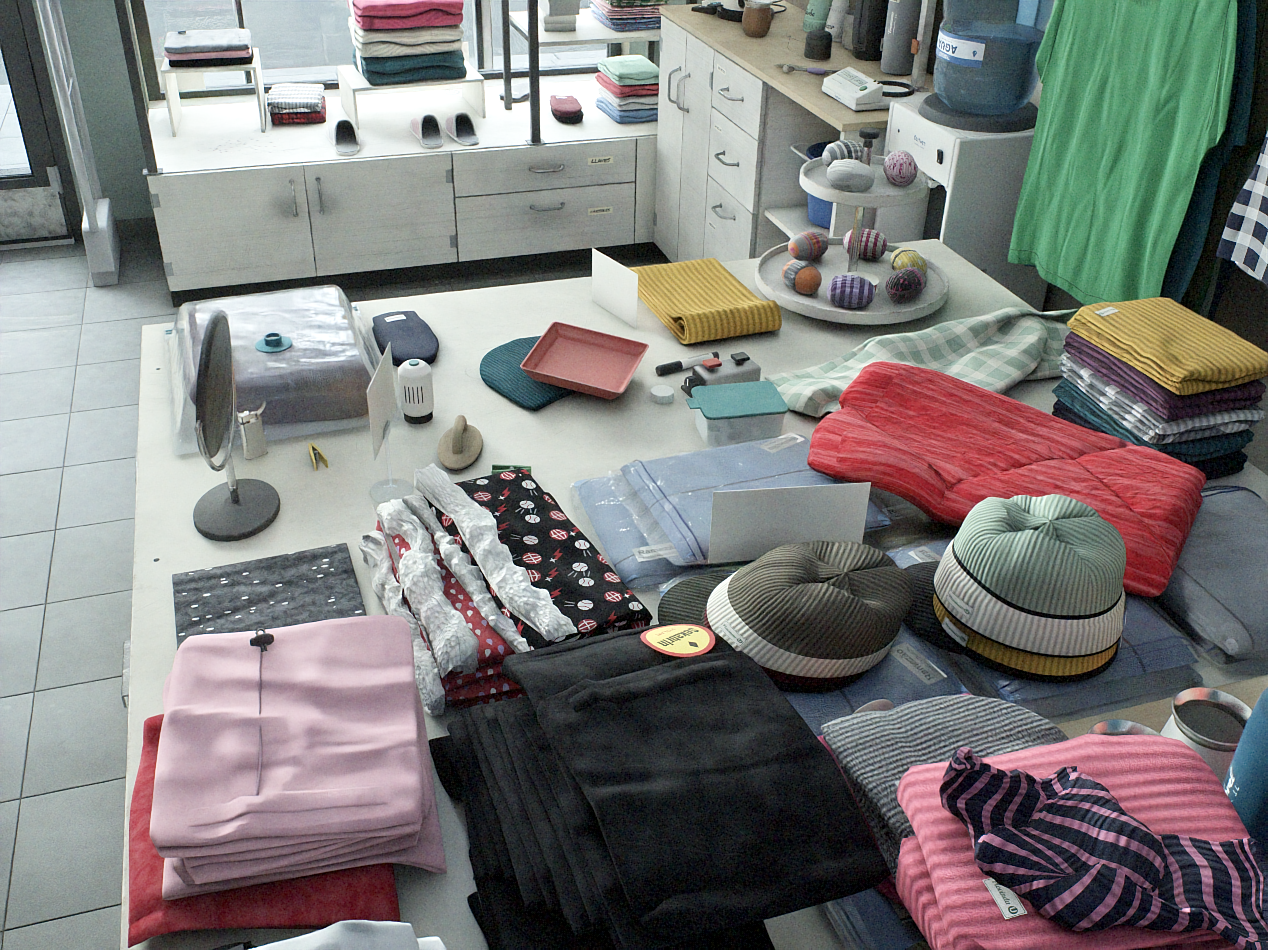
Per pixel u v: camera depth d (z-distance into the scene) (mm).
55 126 4301
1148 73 2172
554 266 4407
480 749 1189
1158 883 917
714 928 957
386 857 1158
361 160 3936
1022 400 2089
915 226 3074
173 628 1539
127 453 3282
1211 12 2015
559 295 2418
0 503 3070
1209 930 907
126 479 3174
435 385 2093
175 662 1259
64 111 3888
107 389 3578
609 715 1088
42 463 3231
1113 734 1235
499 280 4300
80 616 2704
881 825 1109
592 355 2127
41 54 4171
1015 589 1364
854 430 1737
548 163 4136
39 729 2409
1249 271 2072
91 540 2945
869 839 1052
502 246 4240
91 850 2161
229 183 3846
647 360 2188
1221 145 2087
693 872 987
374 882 1163
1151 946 907
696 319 2213
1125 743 1057
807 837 1036
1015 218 2616
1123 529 1555
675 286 2390
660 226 4281
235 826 1073
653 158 4244
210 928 1115
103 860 2143
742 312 2243
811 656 1342
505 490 1629
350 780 1137
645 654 1217
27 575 2824
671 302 2325
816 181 2314
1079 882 896
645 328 2299
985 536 1395
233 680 1231
